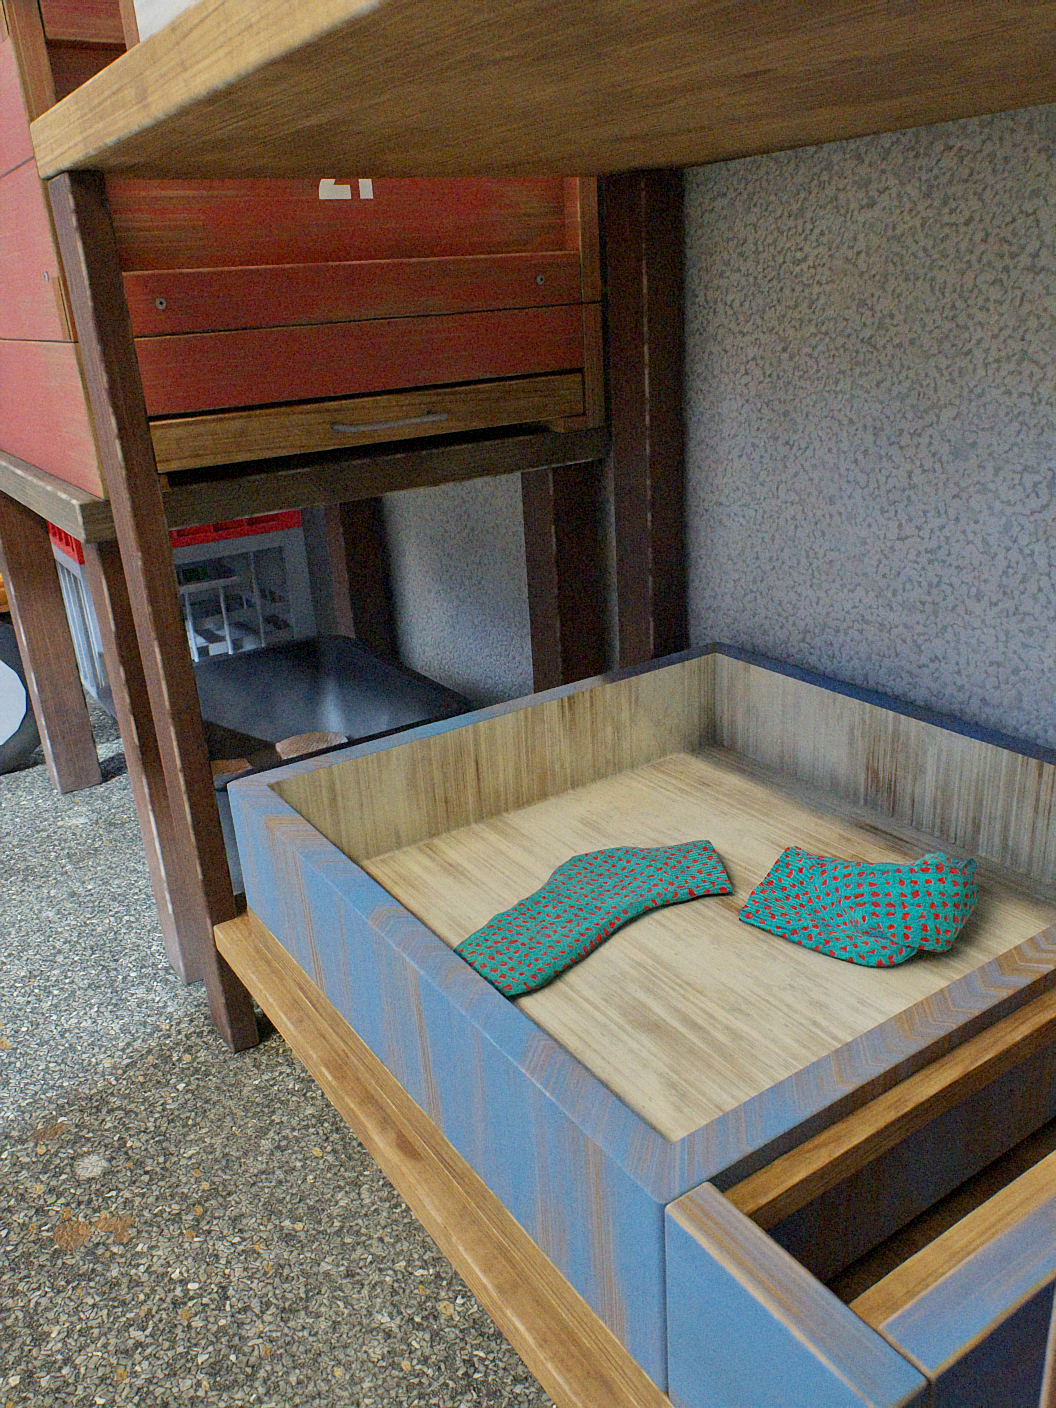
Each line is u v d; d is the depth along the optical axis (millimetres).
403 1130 572
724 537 892
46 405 813
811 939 626
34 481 850
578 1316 443
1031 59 448
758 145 697
